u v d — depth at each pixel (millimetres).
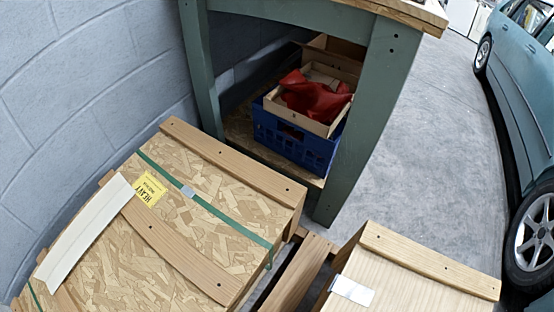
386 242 451
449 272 388
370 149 529
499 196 1012
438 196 1026
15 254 264
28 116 291
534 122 802
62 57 330
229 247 453
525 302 508
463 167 1163
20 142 282
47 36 265
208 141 619
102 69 455
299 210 589
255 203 527
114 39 446
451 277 379
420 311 351
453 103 1633
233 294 372
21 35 195
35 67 268
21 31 191
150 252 422
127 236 436
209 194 534
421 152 1226
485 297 325
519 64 1051
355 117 495
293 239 847
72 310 261
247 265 430
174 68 690
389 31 332
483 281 354
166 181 547
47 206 395
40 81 296
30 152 319
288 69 1338
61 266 314
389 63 372
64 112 393
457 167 1161
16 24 168
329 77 929
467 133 1385
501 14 1448
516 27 1106
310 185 843
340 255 591
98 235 421
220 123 873
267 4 457
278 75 1286
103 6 365
